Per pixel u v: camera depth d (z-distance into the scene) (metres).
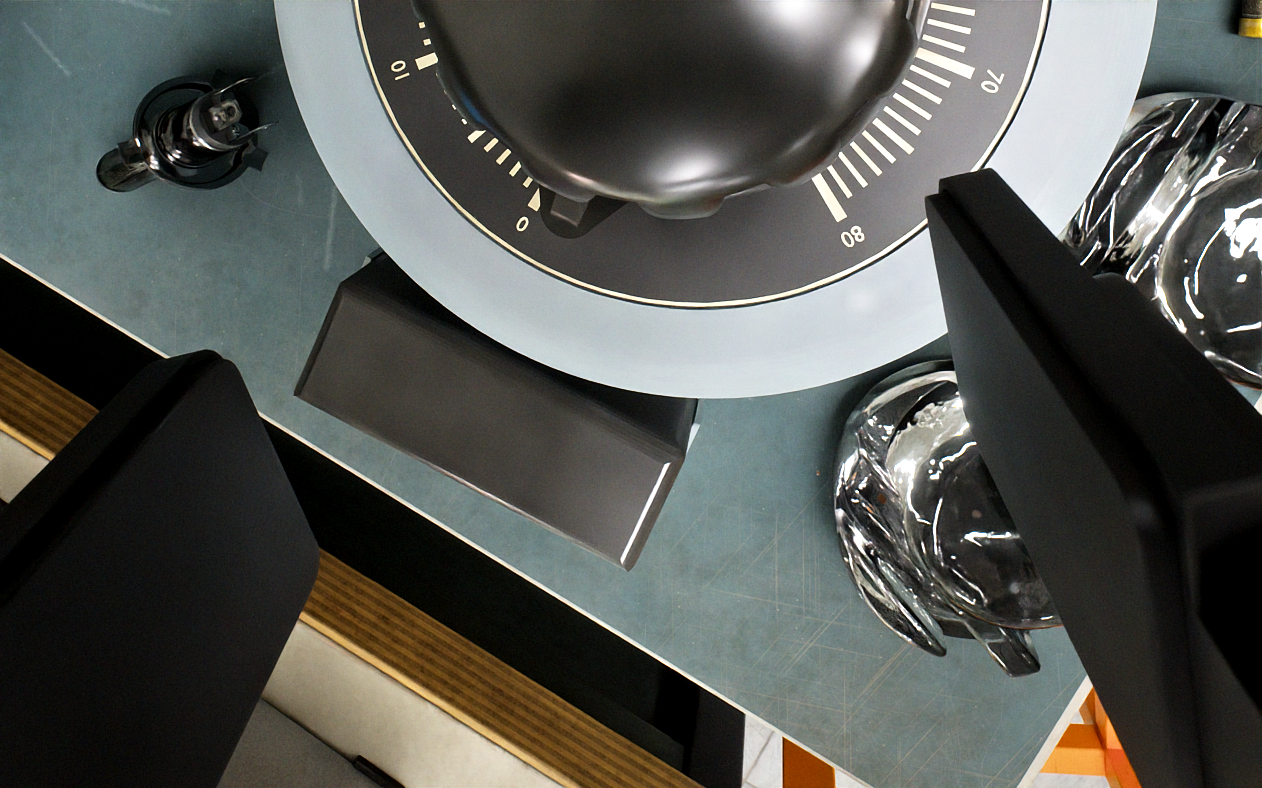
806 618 0.275
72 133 0.299
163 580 0.065
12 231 0.303
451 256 0.156
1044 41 0.143
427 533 0.452
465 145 0.155
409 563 0.429
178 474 0.069
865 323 0.148
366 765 0.314
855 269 0.148
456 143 0.156
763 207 0.150
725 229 0.150
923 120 0.146
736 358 0.151
